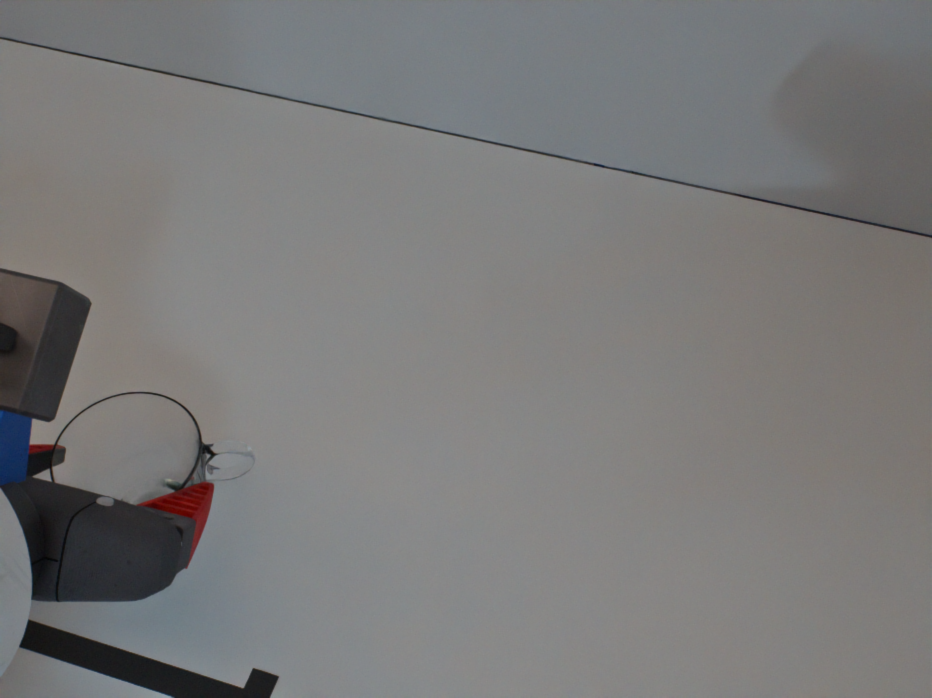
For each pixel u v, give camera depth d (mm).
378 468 500
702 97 583
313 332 553
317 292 571
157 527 338
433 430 514
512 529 480
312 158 642
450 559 470
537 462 504
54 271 577
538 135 640
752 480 500
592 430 516
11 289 305
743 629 451
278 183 627
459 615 452
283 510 484
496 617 452
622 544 476
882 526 485
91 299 565
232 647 441
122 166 634
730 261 593
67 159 637
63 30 693
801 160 596
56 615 449
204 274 578
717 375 540
